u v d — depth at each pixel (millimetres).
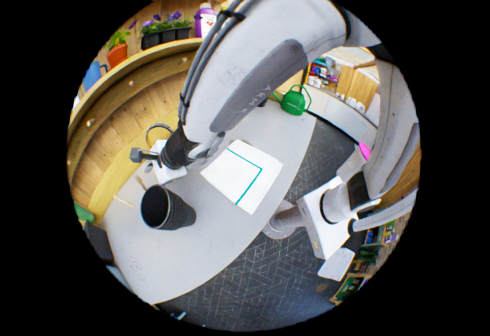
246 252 741
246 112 96
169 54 207
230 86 61
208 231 215
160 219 148
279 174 328
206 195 284
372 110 988
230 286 423
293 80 1599
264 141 427
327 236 205
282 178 318
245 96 68
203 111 83
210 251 177
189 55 267
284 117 561
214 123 94
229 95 68
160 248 146
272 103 693
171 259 133
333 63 1296
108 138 161
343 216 176
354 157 856
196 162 361
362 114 1250
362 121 1344
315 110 2363
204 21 137
